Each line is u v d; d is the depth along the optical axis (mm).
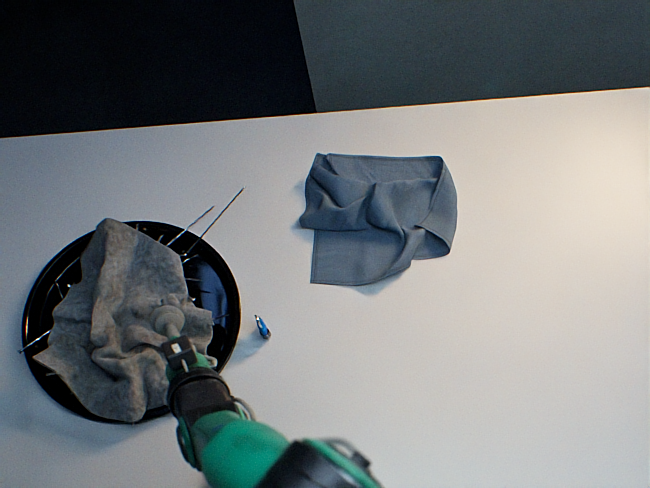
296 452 495
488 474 1084
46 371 1098
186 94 2156
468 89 1694
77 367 1070
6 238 1157
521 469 1087
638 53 1615
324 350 1125
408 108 1242
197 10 2234
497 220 1192
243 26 2224
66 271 1145
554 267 1174
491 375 1123
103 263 1110
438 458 1087
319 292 1150
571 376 1127
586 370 1130
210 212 1180
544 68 1642
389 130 1229
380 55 1571
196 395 810
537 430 1103
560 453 1095
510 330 1143
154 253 1087
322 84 1646
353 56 1568
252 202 1187
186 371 830
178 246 1162
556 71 1654
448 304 1151
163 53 2190
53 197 1178
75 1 2228
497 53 1587
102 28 2206
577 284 1167
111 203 1178
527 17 1493
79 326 1100
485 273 1167
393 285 1157
